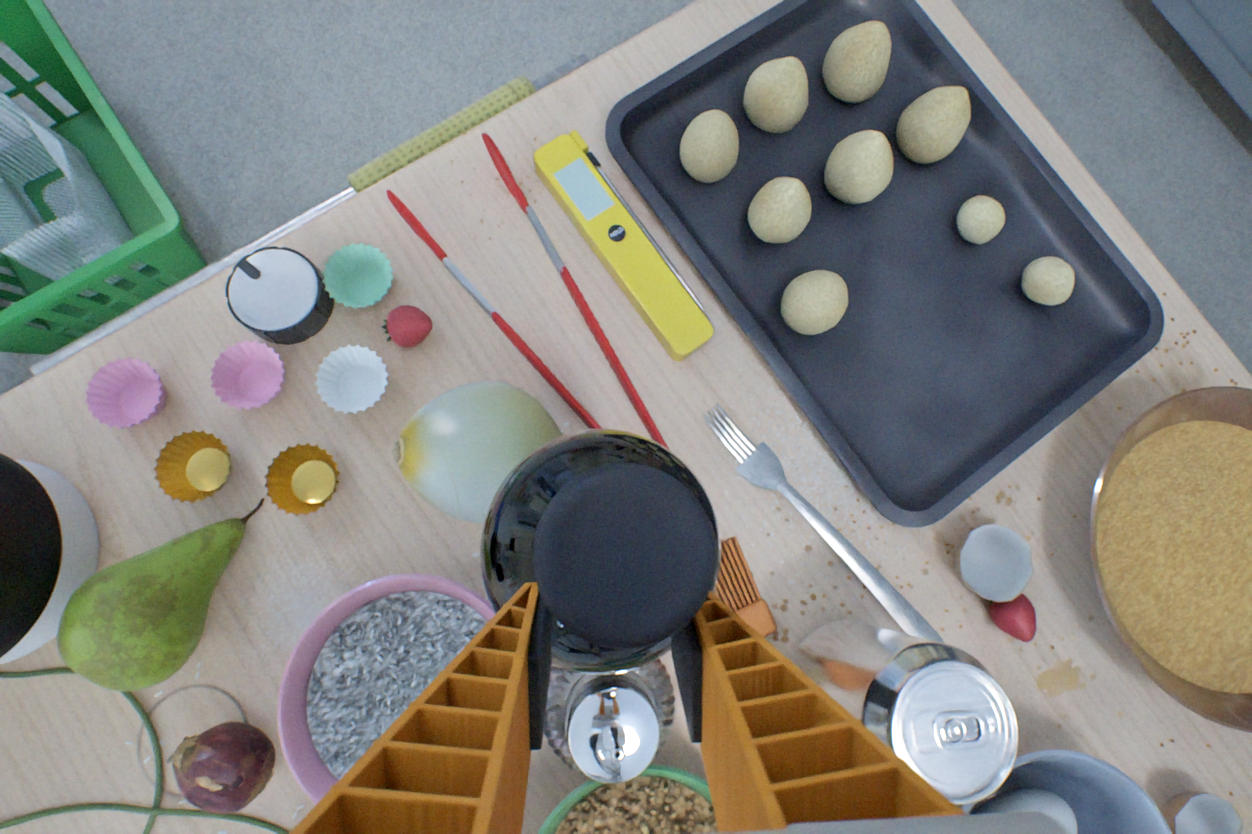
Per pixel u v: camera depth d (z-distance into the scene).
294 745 0.367
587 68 0.502
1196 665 0.436
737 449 0.461
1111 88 1.417
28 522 0.373
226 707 0.412
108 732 0.405
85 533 0.411
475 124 0.541
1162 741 0.453
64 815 0.396
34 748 0.401
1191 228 1.377
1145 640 0.437
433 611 0.393
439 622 0.392
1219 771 0.453
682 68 0.486
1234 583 0.447
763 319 0.478
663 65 0.507
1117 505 0.450
